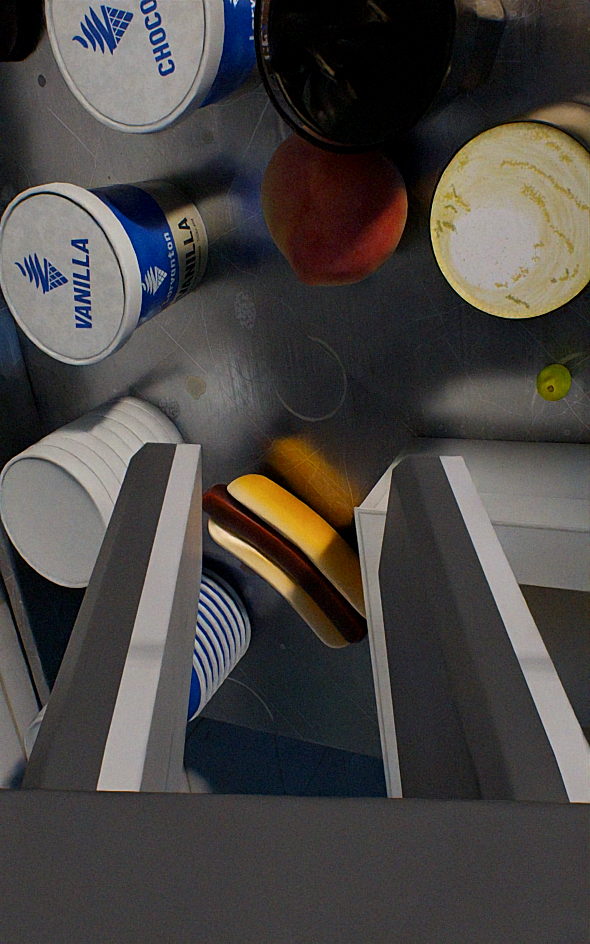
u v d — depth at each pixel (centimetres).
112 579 7.7
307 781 127.9
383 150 43.4
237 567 64.5
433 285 48.6
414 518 9.3
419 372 51.1
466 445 50.5
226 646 63.0
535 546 40.8
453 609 7.7
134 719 6.2
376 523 44.5
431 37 32.1
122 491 9.5
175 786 8.5
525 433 49.6
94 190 47.5
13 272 48.6
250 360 56.4
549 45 41.1
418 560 8.7
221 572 65.5
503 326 47.7
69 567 57.0
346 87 34.3
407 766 8.8
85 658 6.8
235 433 59.4
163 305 51.5
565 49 40.8
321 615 57.4
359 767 148.5
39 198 45.6
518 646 7.2
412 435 53.1
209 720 100.4
